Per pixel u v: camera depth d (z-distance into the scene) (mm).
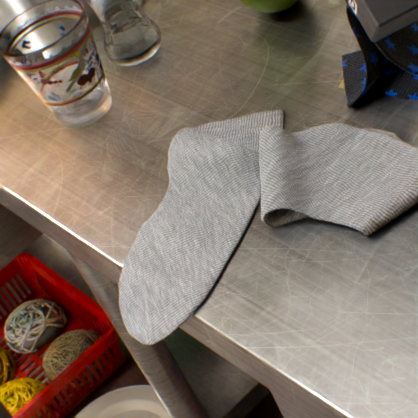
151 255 741
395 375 605
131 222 782
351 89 806
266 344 654
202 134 790
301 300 671
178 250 736
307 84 836
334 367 624
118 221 788
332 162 745
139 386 1525
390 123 769
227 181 766
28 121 930
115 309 1044
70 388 1533
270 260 706
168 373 1122
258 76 866
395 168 721
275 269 699
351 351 628
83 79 859
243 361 678
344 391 609
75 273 1788
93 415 1515
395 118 771
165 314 703
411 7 627
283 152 743
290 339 650
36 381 1592
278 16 923
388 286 656
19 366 1667
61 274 1797
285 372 633
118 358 1582
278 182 725
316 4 918
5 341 1716
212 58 907
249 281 698
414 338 620
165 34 962
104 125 886
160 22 981
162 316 704
